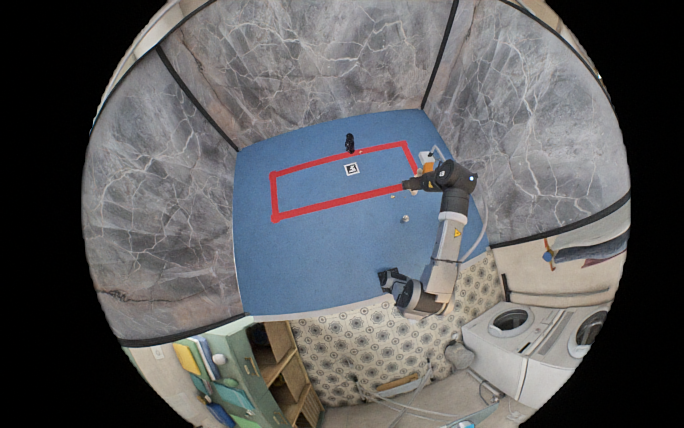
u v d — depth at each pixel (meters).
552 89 0.185
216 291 0.478
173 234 0.349
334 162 0.845
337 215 0.751
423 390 0.905
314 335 1.214
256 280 0.648
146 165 0.247
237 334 0.565
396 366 1.084
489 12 0.206
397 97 0.882
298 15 0.345
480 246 0.684
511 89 0.347
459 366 0.832
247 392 0.357
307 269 0.671
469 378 0.795
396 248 0.698
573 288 0.395
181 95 0.374
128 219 0.165
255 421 0.256
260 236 0.719
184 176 0.442
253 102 0.654
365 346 1.177
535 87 0.246
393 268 0.666
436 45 0.549
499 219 0.601
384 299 0.628
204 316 0.359
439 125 0.885
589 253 0.210
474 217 0.736
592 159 0.121
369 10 0.377
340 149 0.873
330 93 0.764
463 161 0.778
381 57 0.612
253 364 0.506
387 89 0.813
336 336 1.215
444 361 1.059
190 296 0.338
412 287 0.263
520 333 0.603
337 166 0.837
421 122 0.947
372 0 0.333
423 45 0.553
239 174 0.839
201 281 0.419
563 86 0.137
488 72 0.406
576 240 0.321
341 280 0.656
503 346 0.602
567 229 0.245
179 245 0.366
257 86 0.583
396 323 1.250
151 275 0.209
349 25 0.435
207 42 0.274
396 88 0.814
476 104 0.551
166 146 0.338
